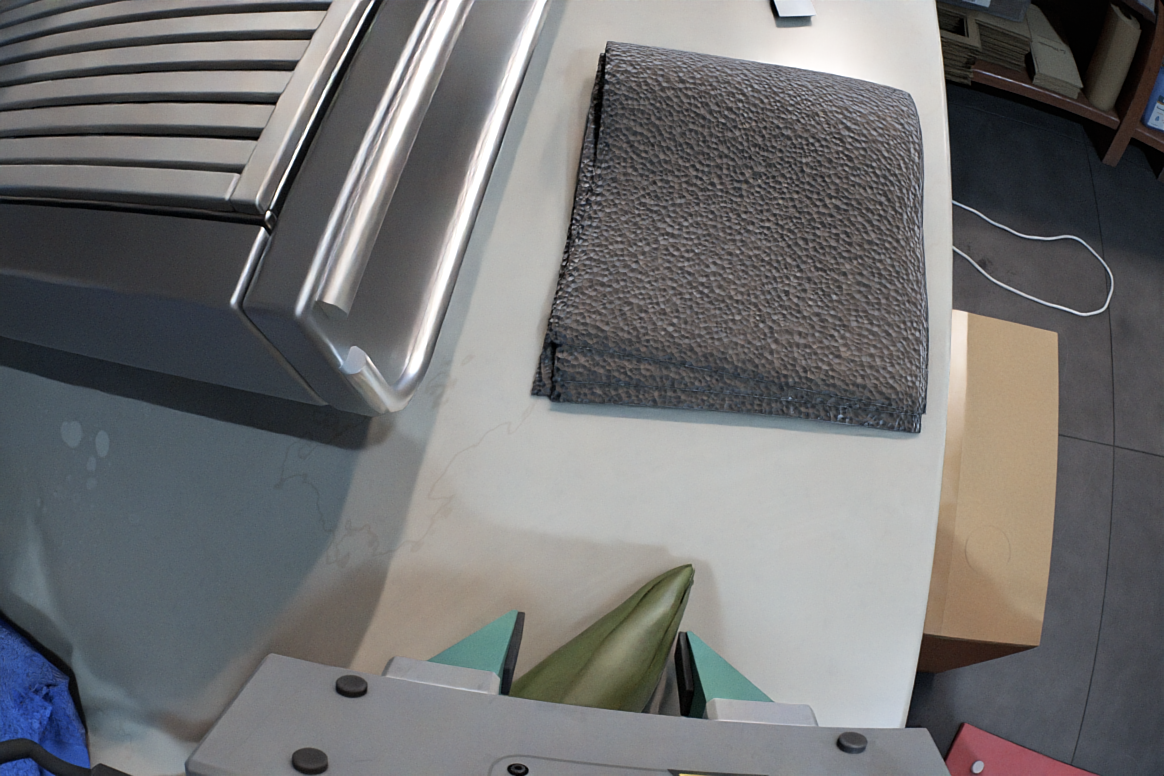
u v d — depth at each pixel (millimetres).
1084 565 1030
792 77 285
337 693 152
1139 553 1019
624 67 281
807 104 277
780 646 233
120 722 241
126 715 241
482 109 250
